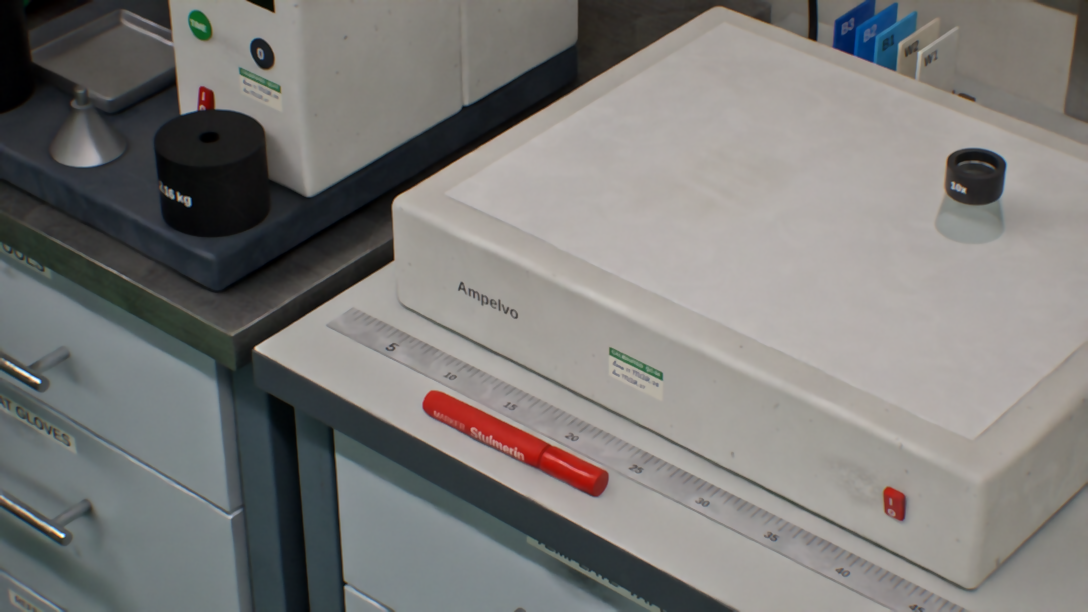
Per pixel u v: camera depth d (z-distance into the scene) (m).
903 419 1.405
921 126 1.664
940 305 1.493
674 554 1.444
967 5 1.870
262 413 1.693
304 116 1.662
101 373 1.801
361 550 1.678
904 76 1.724
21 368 1.793
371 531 1.660
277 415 1.698
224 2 1.660
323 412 1.589
